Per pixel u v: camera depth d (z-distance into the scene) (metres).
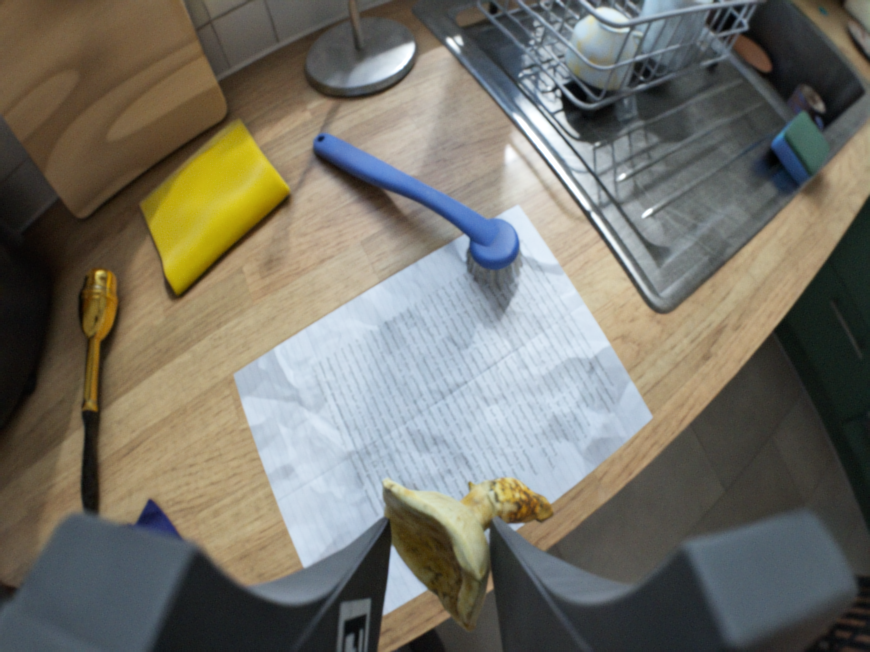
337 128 0.405
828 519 1.017
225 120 0.419
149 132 0.370
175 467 0.289
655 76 0.446
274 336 0.327
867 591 0.638
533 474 0.287
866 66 0.535
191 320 0.333
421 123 0.404
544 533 0.273
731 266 0.345
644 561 1.040
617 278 0.341
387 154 0.390
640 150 0.398
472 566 0.105
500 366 0.316
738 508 1.071
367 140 0.397
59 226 0.382
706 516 1.072
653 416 0.299
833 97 0.584
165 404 0.307
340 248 0.354
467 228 0.314
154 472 0.286
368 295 0.337
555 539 0.271
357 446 0.296
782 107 0.435
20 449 0.286
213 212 0.349
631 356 0.316
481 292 0.337
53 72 0.262
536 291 0.337
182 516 0.275
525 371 0.314
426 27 0.467
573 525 0.274
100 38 0.276
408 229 0.359
